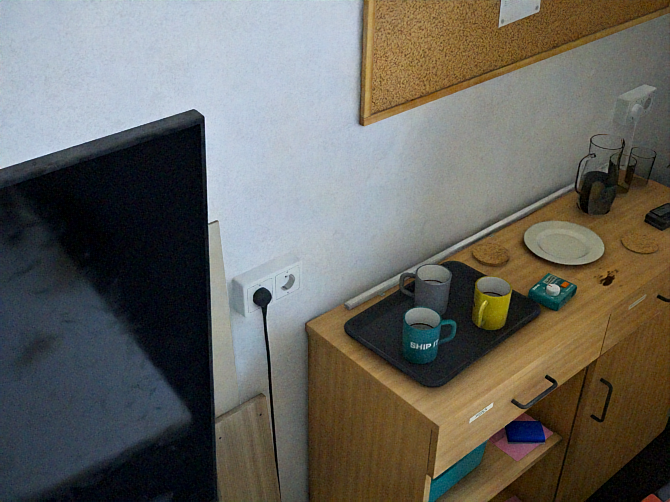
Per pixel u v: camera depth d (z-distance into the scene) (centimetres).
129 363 99.5
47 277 84.8
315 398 197.4
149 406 106.2
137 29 128.1
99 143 81.9
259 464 187.5
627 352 216.4
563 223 220.4
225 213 157.5
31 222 80.1
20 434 93.4
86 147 81.2
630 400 236.0
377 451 184.1
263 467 188.7
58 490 102.6
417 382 171.0
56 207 81.1
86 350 93.7
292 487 216.0
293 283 173.8
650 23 234.8
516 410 184.3
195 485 122.6
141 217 89.1
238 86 146.2
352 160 175.2
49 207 80.6
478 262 207.3
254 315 176.0
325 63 157.7
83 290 88.9
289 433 204.2
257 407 181.2
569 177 242.7
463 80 186.6
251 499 189.5
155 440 110.6
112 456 106.3
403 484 180.7
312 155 166.4
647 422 257.1
